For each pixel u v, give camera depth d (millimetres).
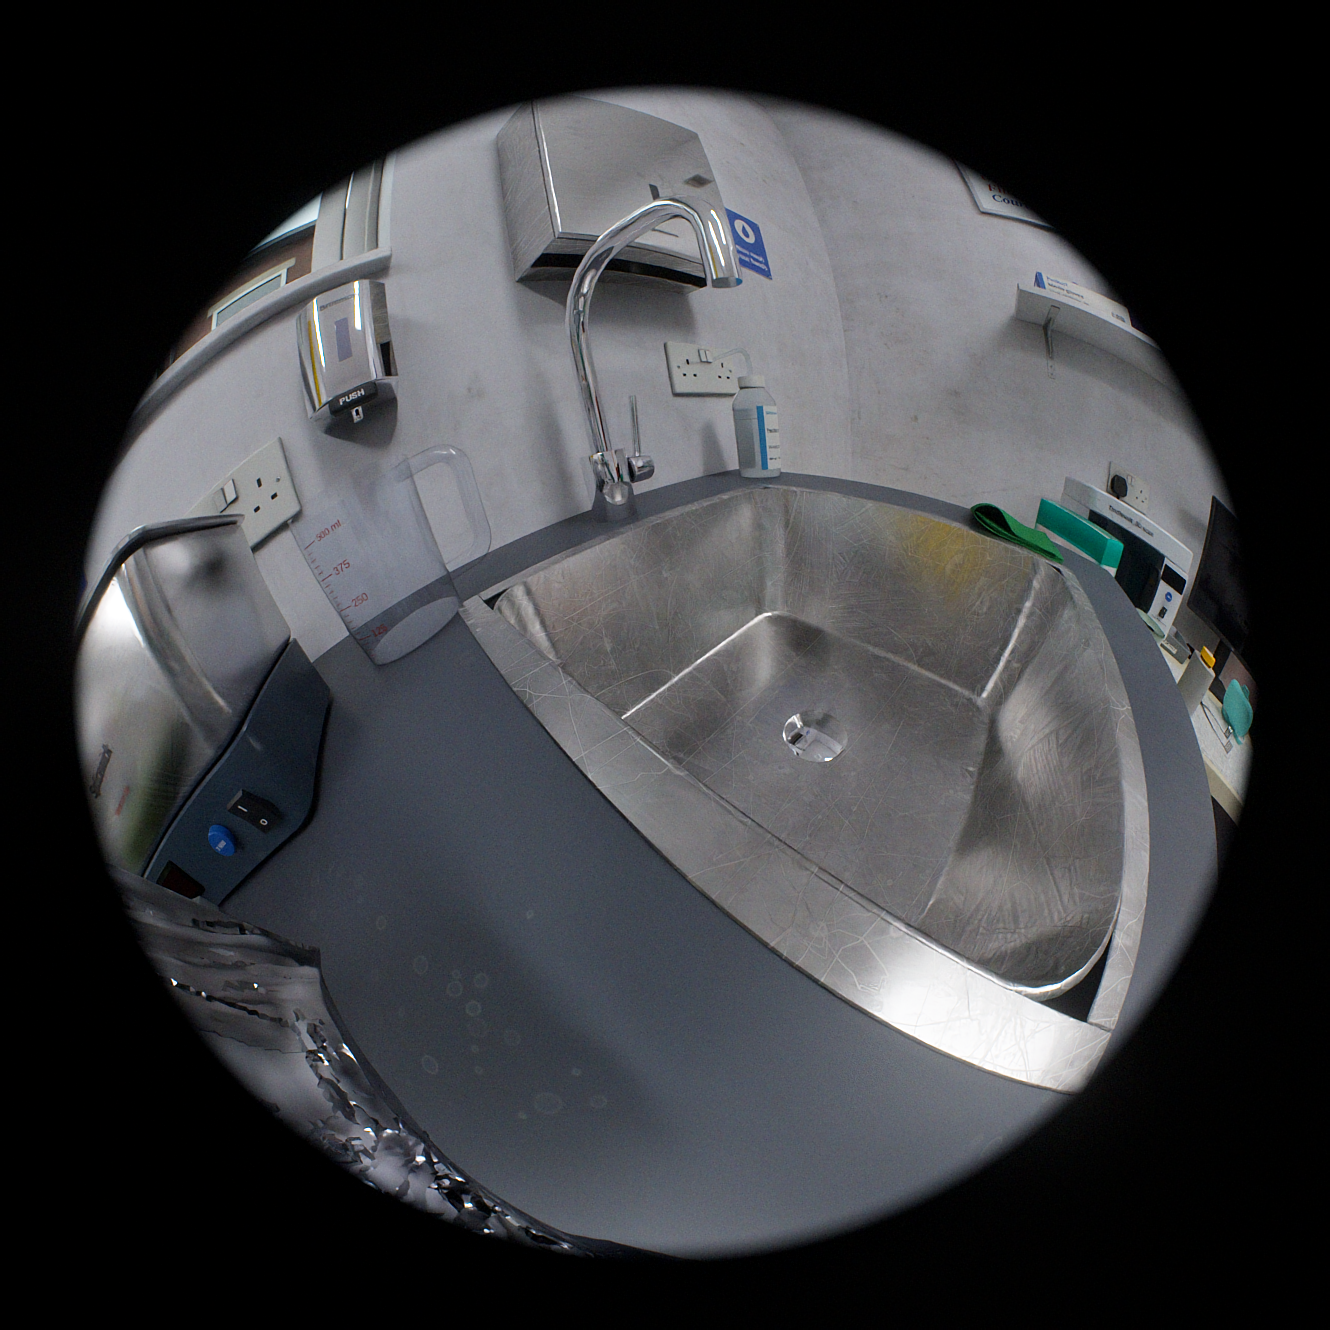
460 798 90
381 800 90
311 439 139
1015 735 161
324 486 173
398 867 70
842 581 344
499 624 171
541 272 167
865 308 438
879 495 307
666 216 74
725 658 382
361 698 146
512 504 322
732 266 92
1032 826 87
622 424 359
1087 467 248
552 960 53
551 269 166
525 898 65
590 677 292
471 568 288
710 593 356
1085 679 83
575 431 326
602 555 254
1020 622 195
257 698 71
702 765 279
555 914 62
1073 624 109
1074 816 57
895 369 523
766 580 409
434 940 55
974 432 476
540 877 69
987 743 219
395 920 57
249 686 67
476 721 116
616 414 346
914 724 265
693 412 415
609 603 276
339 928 51
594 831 78
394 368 136
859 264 328
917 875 167
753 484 379
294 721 95
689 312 313
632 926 59
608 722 104
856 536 303
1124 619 86
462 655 157
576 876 69
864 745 262
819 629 397
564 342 254
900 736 259
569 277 194
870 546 296
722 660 380
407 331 143
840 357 579
